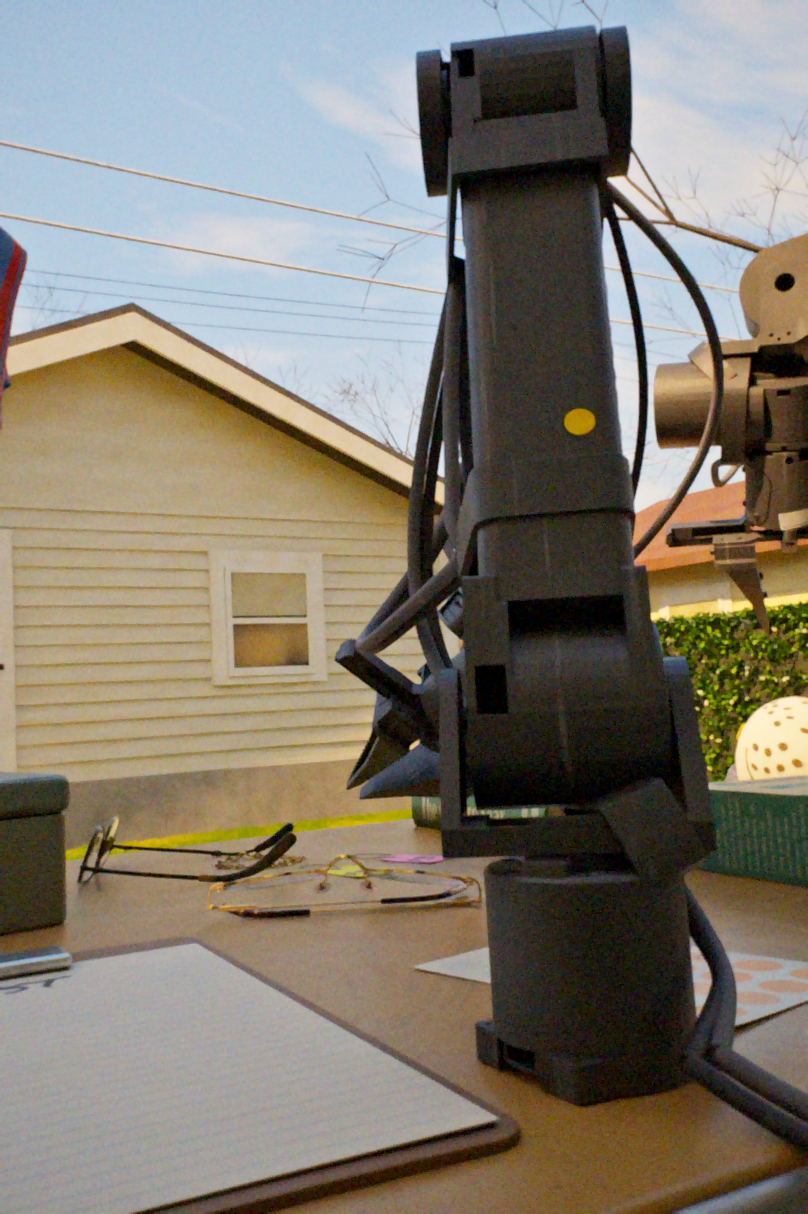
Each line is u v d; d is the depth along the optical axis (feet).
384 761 2.497
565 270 1.424
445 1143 0.970
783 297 2.635
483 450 1.342
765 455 2.723
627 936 1.101
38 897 2.131
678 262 2.037
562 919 1.106
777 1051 1.207
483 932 1.859
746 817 2.273
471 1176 0.930
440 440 1.740
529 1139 0.999
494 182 1.492
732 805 2.305
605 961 1.096
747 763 3.087
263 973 1.659
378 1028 1.350
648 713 1.176
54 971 1.696
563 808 1.305
